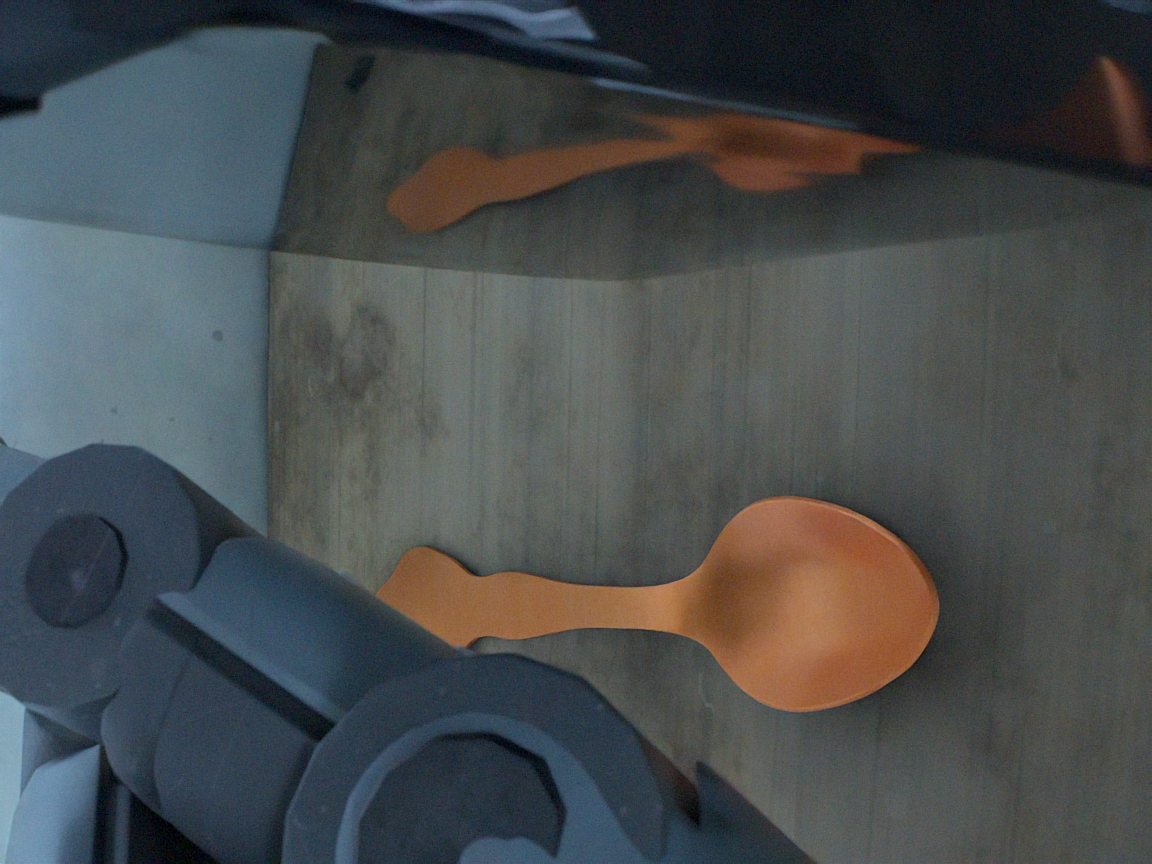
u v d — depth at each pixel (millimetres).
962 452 178
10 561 119
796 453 198
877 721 191
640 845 93
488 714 99
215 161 94
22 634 117
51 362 286
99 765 131
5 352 282
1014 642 174
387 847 98
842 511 183
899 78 80
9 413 284
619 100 77
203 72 76
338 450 283
